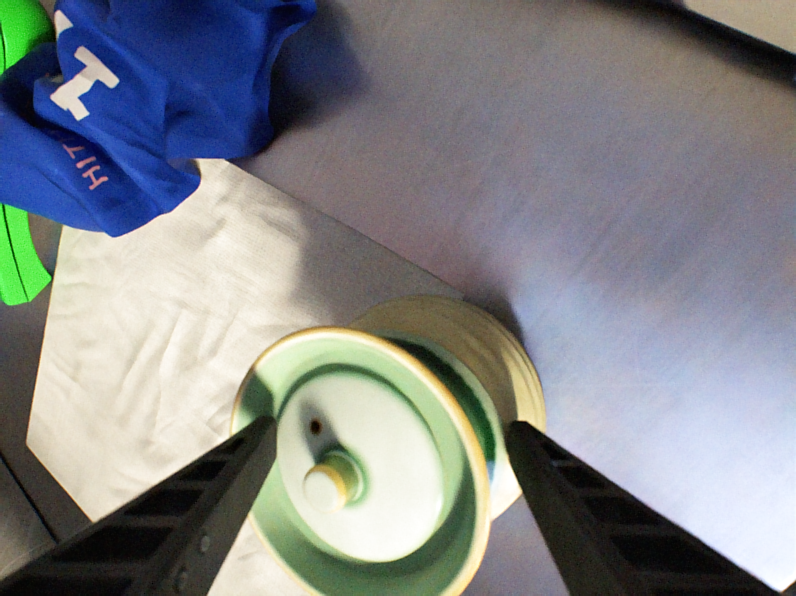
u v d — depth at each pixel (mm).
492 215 188
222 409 271
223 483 99
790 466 151
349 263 221
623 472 174
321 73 220
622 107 163
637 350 168
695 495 164
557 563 97
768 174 146
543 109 176
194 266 271
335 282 226
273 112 235
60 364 349
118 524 84
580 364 178
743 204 150
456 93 191
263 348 252
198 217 266
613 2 162
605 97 166
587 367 177
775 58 143
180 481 100
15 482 396
